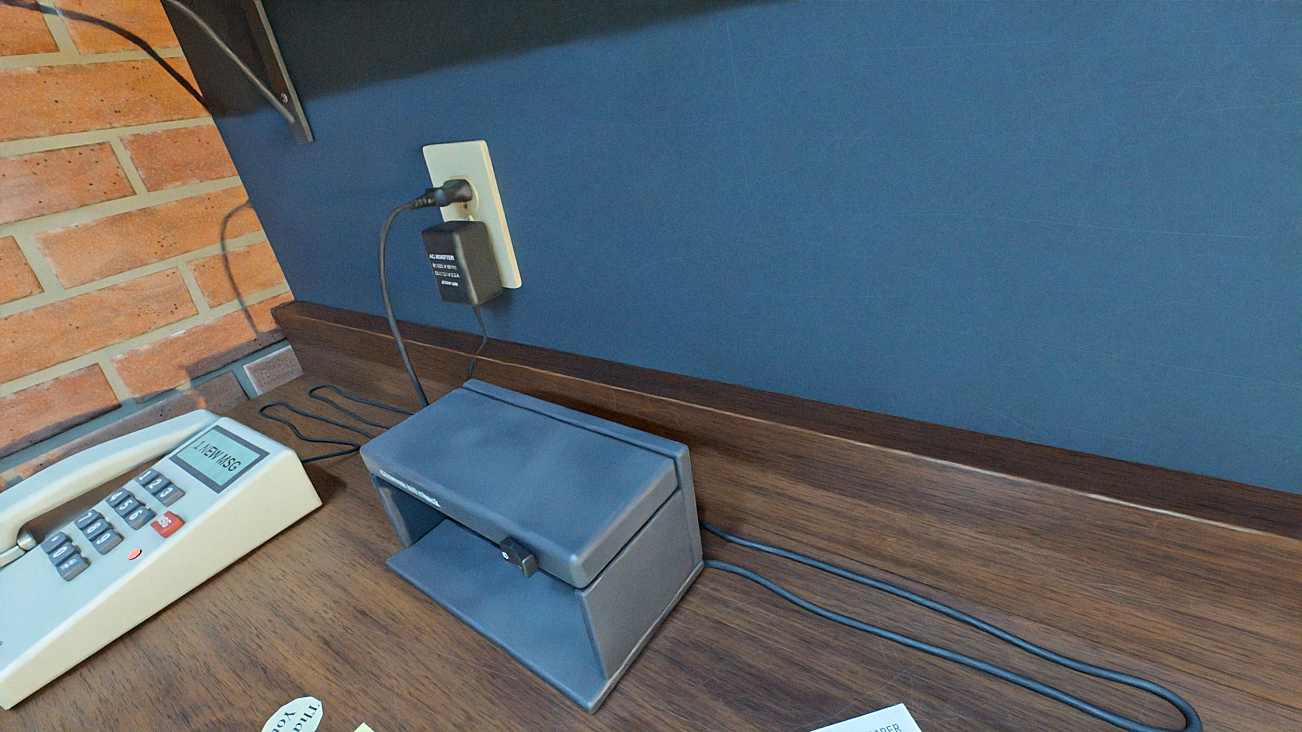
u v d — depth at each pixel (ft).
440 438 1.162
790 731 0.882
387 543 1.400
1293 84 0.627
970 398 0.986
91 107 1.832
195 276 2.130
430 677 1.056
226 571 1.395
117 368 1.989
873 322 1.022
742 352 1.217
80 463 1.508
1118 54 0.693
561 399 1.463
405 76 1.415
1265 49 0.626
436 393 1.833
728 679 0.970
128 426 2.037
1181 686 0.858
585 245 1.332
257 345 2.331
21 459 1.838
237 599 1.305
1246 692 0.838
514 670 1.043
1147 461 0.876
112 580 1.226
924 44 0.796
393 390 2.004
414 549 1.303
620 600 0.935
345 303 2.168
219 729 1.025
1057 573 0.916
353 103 1.582
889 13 0.802
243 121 1.974
